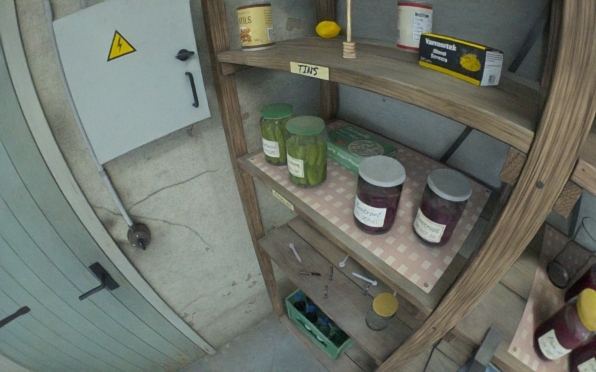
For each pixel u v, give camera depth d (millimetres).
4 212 378
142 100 471
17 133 355
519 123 157
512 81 297
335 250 900
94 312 697
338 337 1225
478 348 267
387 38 631
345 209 536
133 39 393
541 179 147
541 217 156
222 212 914
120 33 368
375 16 618
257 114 818
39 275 504
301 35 765
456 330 299
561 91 106
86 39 327
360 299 733
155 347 995
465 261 393
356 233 481
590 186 106
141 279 777
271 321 1520
